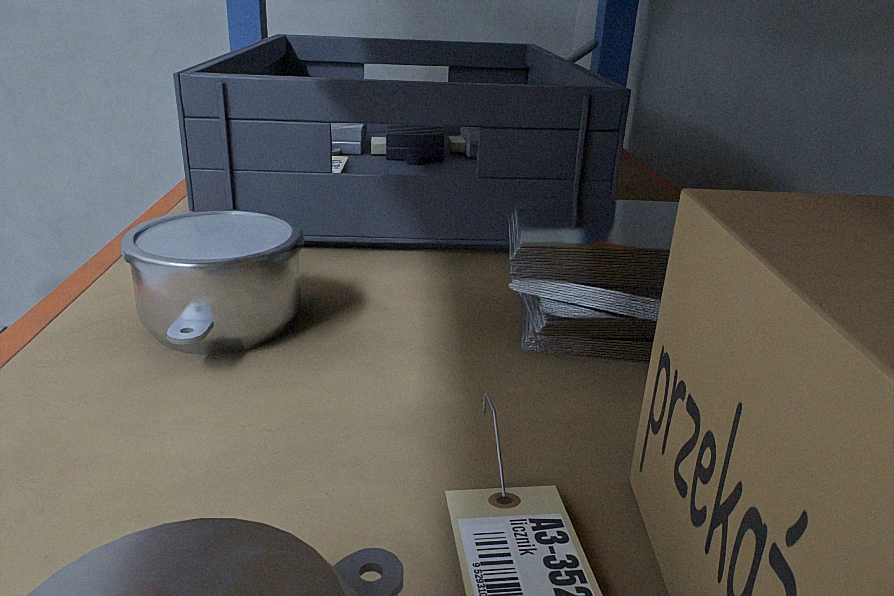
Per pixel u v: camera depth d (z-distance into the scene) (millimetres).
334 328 397
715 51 699
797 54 555
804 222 202
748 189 625
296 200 493
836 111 503
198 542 170
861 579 128
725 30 679
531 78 824
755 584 169
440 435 306
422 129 752
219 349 361
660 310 250
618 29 872
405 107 470
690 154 752
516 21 1274
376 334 392
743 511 176
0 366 348
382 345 381
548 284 381
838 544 135
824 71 519
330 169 485
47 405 317
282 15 1255
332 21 1262
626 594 230
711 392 200
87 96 1299
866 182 470
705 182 714
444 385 345
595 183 496
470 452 296
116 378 340
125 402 322
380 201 495
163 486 270
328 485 273
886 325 140
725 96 675
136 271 353
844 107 495
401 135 722
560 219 387
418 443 300
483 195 496
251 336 362
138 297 361
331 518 257
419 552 243
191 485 271
